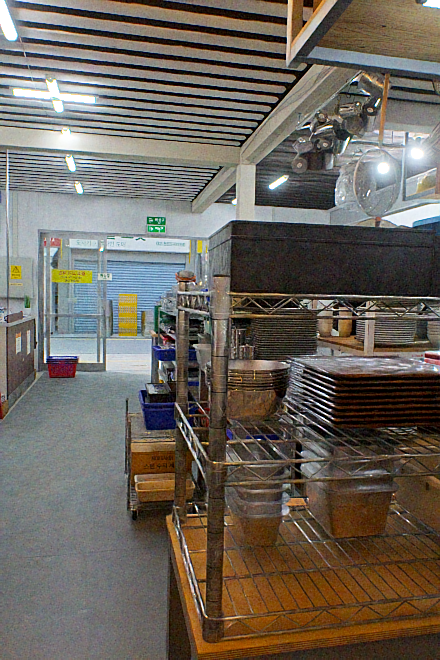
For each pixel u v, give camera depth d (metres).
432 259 0.871
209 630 0.733
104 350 8.134
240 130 4.590
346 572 0.931
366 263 0.849
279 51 3.092
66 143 4.750
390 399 0.895
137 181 6.863
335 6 0.985
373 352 2.193
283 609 0.760
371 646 0.776
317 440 0.861
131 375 7.810
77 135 4.765
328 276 0.840
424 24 1.097
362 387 0.884
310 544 1.033
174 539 1.040
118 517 2.870
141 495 2.777
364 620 0.786
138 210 8.047
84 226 7.897
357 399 0.883
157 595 2.138
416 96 3.725
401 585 0.893
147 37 3.027
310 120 3.800
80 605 2.057
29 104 4.076
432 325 2.299
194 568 0.932
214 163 5.113
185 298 0.969
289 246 0.824
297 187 6.981
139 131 4.753
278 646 0.737
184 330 1.083
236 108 4.052
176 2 2.670
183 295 1.074
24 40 3.072
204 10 2.708
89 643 1.836
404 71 1.258
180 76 3.482
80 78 3.555
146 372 8.142
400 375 0.895
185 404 1.093
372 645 0.776
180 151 4.972
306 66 3.284
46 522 2.786
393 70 1.254
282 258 0.824
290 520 1.073
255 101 3.974
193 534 1.064
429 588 0.886
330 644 0.755
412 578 0.916
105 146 4.824
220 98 3.918
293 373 1.089
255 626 0.773
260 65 3.286
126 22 2.820
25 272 7.653
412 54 1.232
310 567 0.945
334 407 0.882
